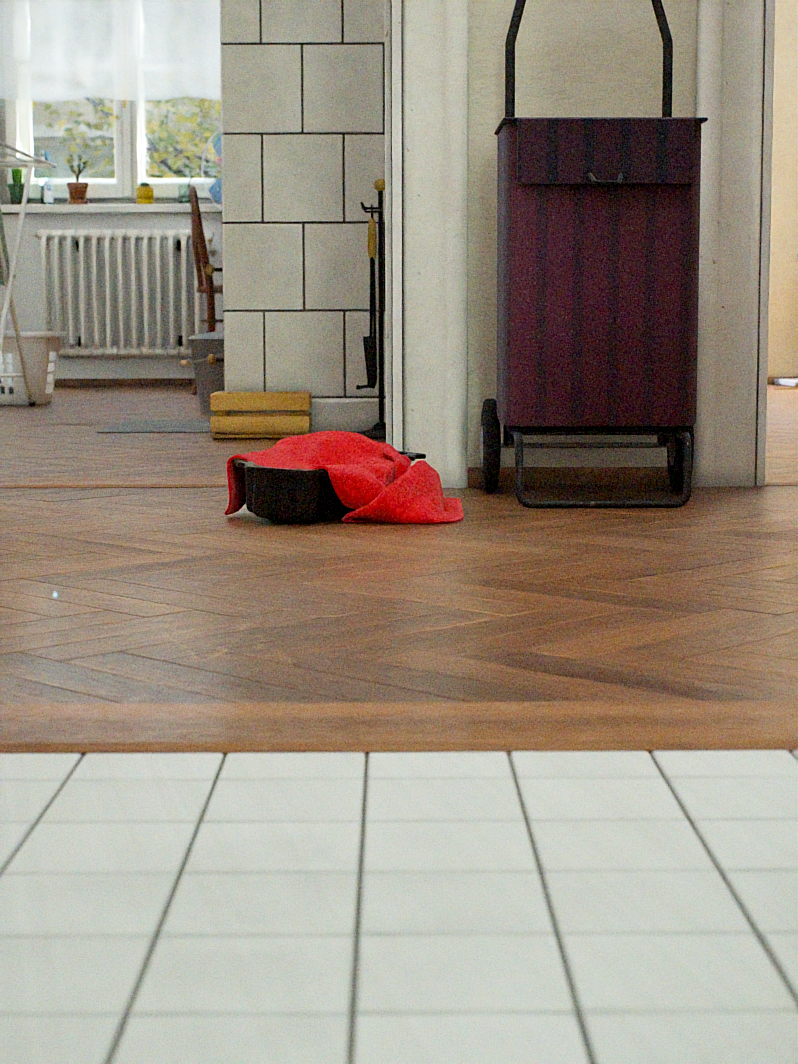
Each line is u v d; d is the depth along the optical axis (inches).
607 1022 30.93
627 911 36.74
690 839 41.82
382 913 36.66
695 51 126.90
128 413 234.17
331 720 53.50
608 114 127.40
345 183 187.07
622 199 114.25
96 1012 31.45
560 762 49.14
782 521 107.74
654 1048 29.81
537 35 126.67
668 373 115.73
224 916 36.51
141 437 186.25
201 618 73.19
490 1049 29.79
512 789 46.33
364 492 106.29
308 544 97.11
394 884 38.55
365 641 67.80
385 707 55.28
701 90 126.21
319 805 44.85
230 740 50.98
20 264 330.42
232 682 60.17
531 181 113.47
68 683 60.08
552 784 46.82
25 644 67.28
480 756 49.86
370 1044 30.01
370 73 185.65
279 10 184.79
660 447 125.95
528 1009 31.53
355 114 186.16
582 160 113.33
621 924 35.95
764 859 40.26
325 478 107.14
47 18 324.57
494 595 79.06
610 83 127.13
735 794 45.77
